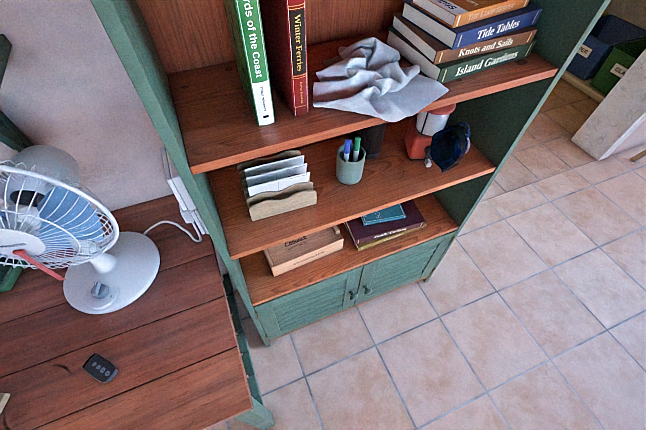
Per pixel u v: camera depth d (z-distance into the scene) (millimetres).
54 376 643
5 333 692
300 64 507
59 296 740
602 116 1918
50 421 600
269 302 1016
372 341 1378
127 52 356
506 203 1819
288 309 1135
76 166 617
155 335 689
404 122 1029
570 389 1275
